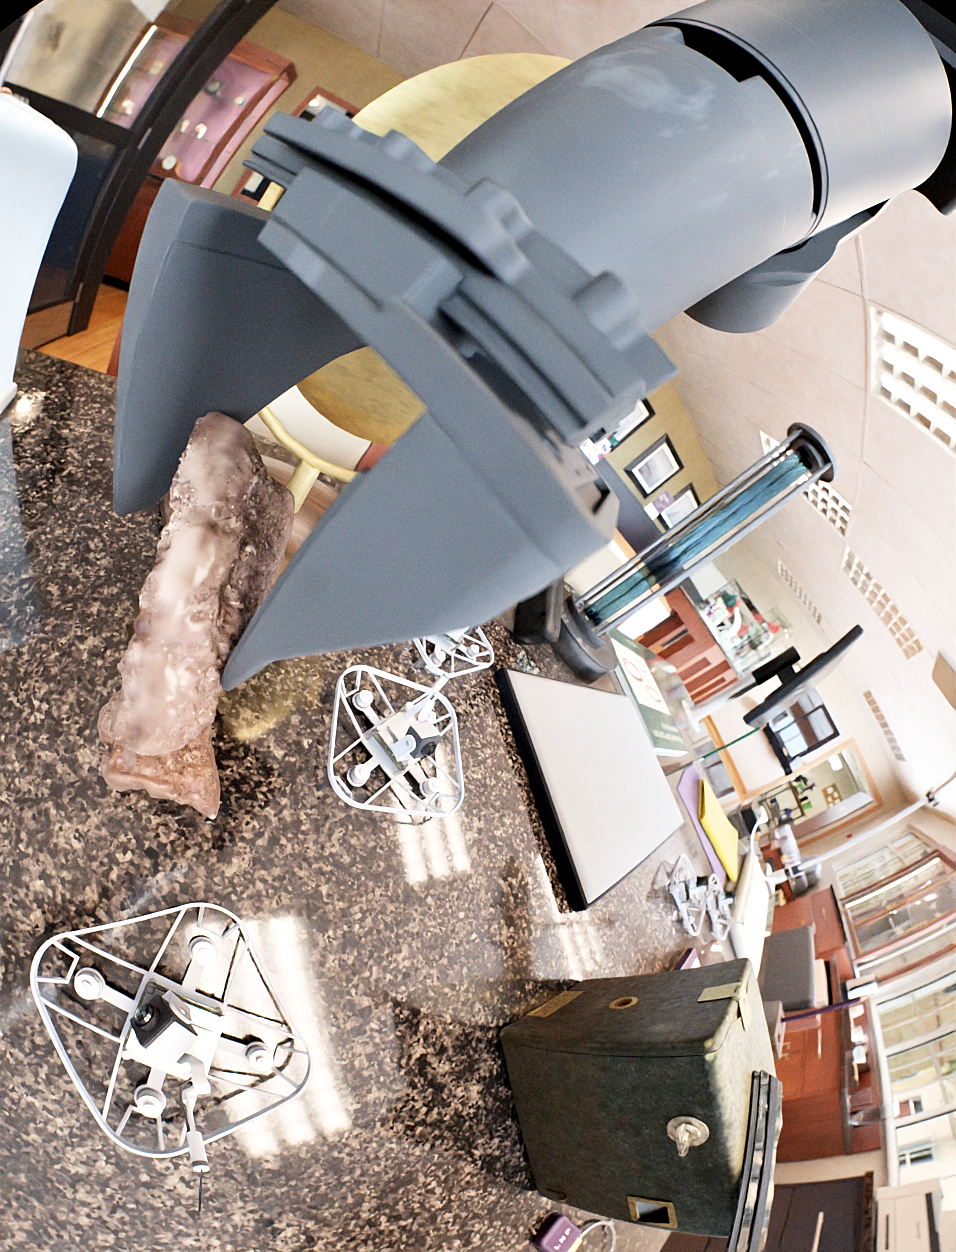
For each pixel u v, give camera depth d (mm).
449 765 222
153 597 57
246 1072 57
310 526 219
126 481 58
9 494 82
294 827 136
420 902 154
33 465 96
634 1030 95
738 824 698
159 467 64
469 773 230
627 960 216
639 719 524
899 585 1650
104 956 53
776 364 1500
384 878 150
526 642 378
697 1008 94
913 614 1604
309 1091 64
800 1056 579
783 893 2802
